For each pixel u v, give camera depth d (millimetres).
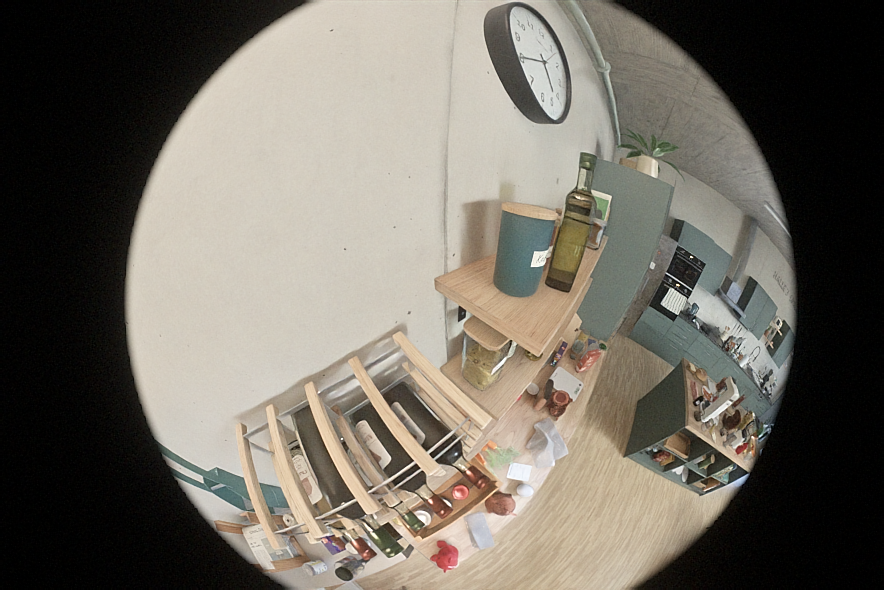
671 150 383
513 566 382
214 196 57
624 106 635
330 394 307
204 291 80
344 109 120
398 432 205
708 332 1168
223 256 95
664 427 752
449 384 272
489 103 242
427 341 476
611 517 532
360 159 178
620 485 786
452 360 610
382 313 332
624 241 882
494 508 398
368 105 136
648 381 1720
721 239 819
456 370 579
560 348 1064
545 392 925
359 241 240
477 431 293
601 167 772
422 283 373
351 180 187
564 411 783
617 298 1057
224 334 115
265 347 177
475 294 345
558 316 303
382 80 119
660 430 781
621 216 830
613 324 1140
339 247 221
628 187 708
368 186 208
